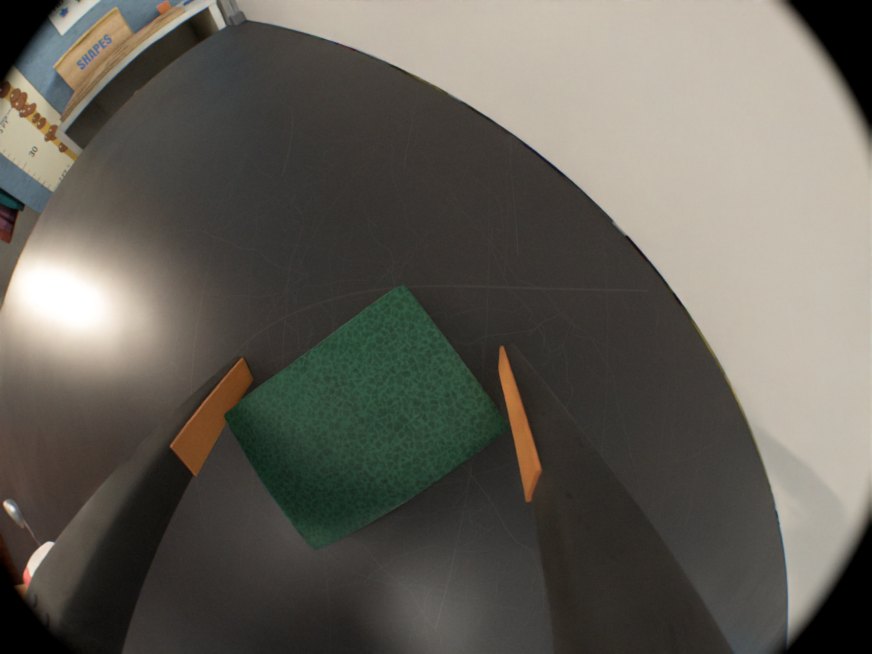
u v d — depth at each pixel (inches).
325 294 4.69
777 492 3.30
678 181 3.19
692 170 2.83
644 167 3.58
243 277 4.76
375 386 3.48
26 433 3.57
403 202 5.05
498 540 3.86
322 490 3.20
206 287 4.73
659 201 3.77
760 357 3.24
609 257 4.87
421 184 5.14
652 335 4.56
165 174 5.46
